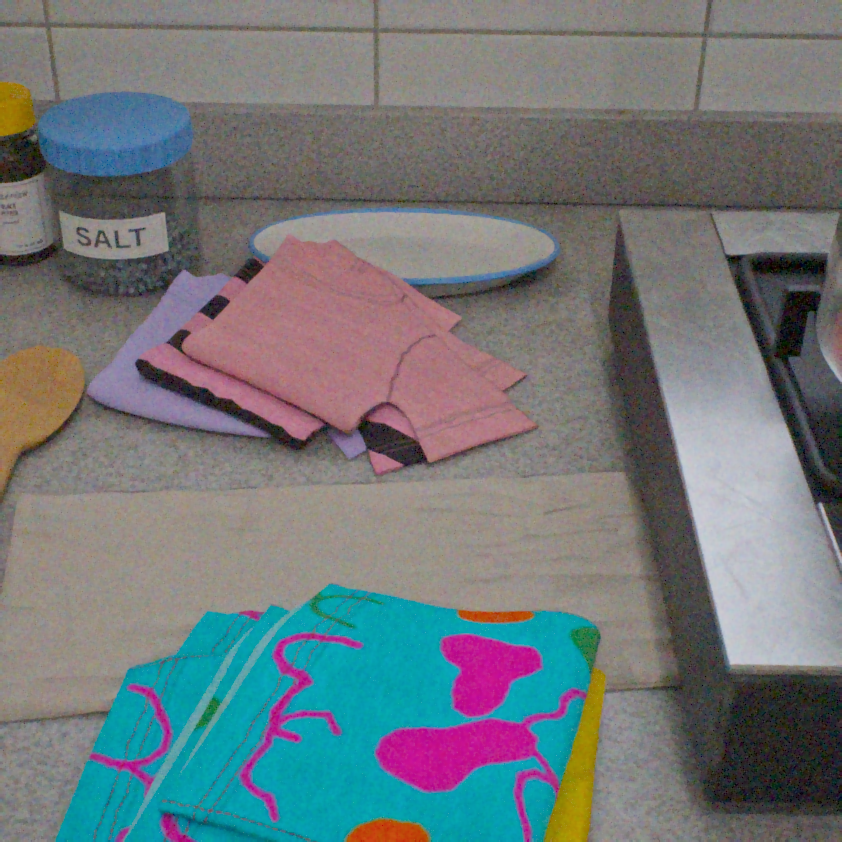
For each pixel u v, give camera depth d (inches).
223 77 34.12
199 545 23.76
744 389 22.54
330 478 25.56
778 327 22.92
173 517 24.47
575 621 21.33
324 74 34.05
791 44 33.48
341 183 35.04
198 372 26.68
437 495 25.07
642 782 19.69
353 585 22.97
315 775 18.43
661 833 18.95
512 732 18.99
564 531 24.19
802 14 33.07
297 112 34.03
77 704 20.65
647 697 21.06
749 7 32.99
